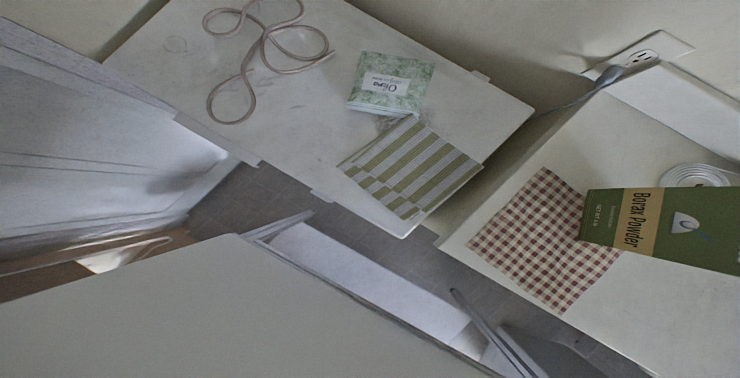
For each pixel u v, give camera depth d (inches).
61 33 16.45
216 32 18.19
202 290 12.60
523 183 15.93
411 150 17.43
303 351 12.24
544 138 16.70
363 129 17.99
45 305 8.22
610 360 43.18
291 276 18.83
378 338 16.94
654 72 13.38
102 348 7.90
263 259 19.08
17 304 7.83
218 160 44.50
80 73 18.61
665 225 11.38
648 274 15.76
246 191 51.26
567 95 18.75
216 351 9.84
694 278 15.76
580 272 15.71
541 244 15.76
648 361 15.60
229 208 51.15
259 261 18.46
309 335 13.58
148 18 19.41
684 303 15.71
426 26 19.91
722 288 15.75
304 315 15.06
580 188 15.92
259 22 17.55
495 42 17.79
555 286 15.69
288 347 11.98
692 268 15.78
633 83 14.57
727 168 15.98
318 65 18.13
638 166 15.97
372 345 15.79
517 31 16.07
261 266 17.92
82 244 33.94
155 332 9.28
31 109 18.95
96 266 40.55
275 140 17.96
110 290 9.95
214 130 18.09
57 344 7.40
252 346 10.95
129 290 10.40
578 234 15.72
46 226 27.87
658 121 16.07
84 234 32.20
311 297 17.46
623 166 15.97
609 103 16.10
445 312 41.46
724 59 11.72
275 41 17.68
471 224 15.84
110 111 23.50
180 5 18.25
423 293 41.55
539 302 15.70
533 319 50.58
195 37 18.18
